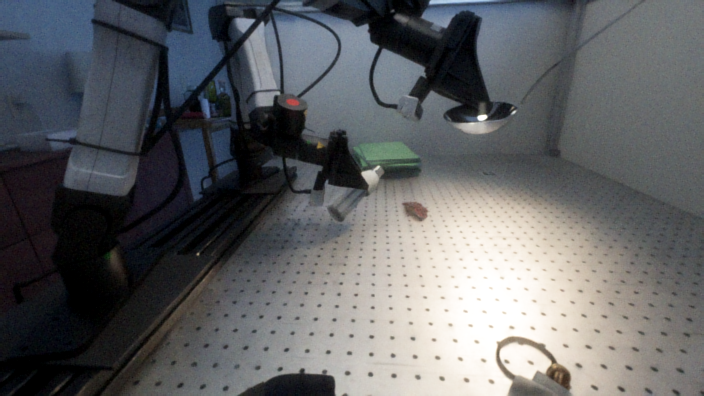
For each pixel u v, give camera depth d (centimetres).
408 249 56.0
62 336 31.5
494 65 110.8
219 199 74.9
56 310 35.2
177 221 61.0
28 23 151.3
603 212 68.3
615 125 87.4
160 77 32.7
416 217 68.8
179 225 59.9
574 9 101.8
